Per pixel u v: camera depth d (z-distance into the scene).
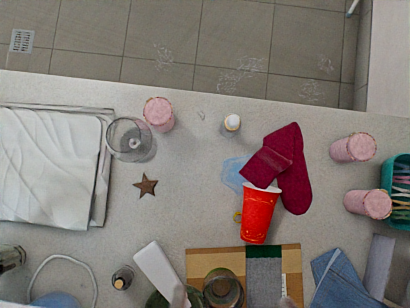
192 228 0.964
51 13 1.965
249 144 0.983
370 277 0.912
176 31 1.951
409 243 0.956
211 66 1.935
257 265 0.946
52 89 0.999
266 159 0.956
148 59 1.940
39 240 0.963
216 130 0.987
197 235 0.962
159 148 0.983
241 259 0.951
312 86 1.920
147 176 0.977
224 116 0.990
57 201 0.918
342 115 0.988
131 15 1.961
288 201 0.963
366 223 0.962
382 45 1.658
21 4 1.971
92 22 1.958
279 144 0.967
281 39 1.944
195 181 0.975
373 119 0.987
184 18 1.957
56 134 0.970
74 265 0.956
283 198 0.964
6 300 0.948
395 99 1.488
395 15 1.560
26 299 0.949
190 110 0.992
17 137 0.969
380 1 1.723
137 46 1.945
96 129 0.971
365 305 0.896
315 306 0.937
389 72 1.565
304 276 0.950
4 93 0.999
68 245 0.961
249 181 0.964
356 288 0.903
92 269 0.955
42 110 0.983
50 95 0.998
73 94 0.998
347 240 0.958
